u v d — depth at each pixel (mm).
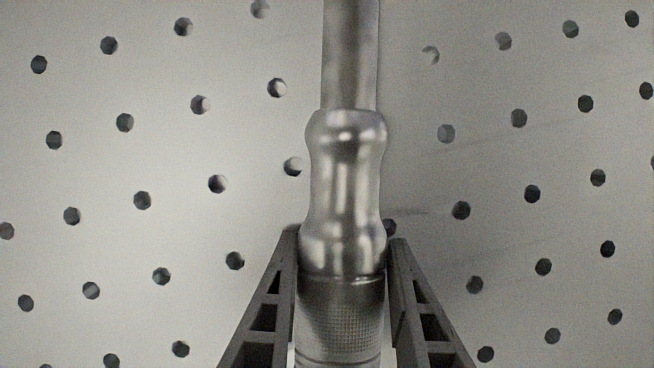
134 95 176
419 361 128
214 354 183
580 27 179
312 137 158
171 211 179
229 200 179
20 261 179
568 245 184
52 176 177
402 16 177
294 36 176
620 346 188
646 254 185
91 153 177
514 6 177
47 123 176
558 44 179
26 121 175
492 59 179
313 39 176
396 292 154
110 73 175
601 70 180
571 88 180
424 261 183
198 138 178
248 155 178
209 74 176
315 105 178
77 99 175
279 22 176
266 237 181
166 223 179
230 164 178
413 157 180
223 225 180
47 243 178
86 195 178
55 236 178
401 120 179
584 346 187
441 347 133
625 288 186
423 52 190
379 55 177
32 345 181
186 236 180
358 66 156
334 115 155
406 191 181
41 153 176
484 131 180
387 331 184
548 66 179
